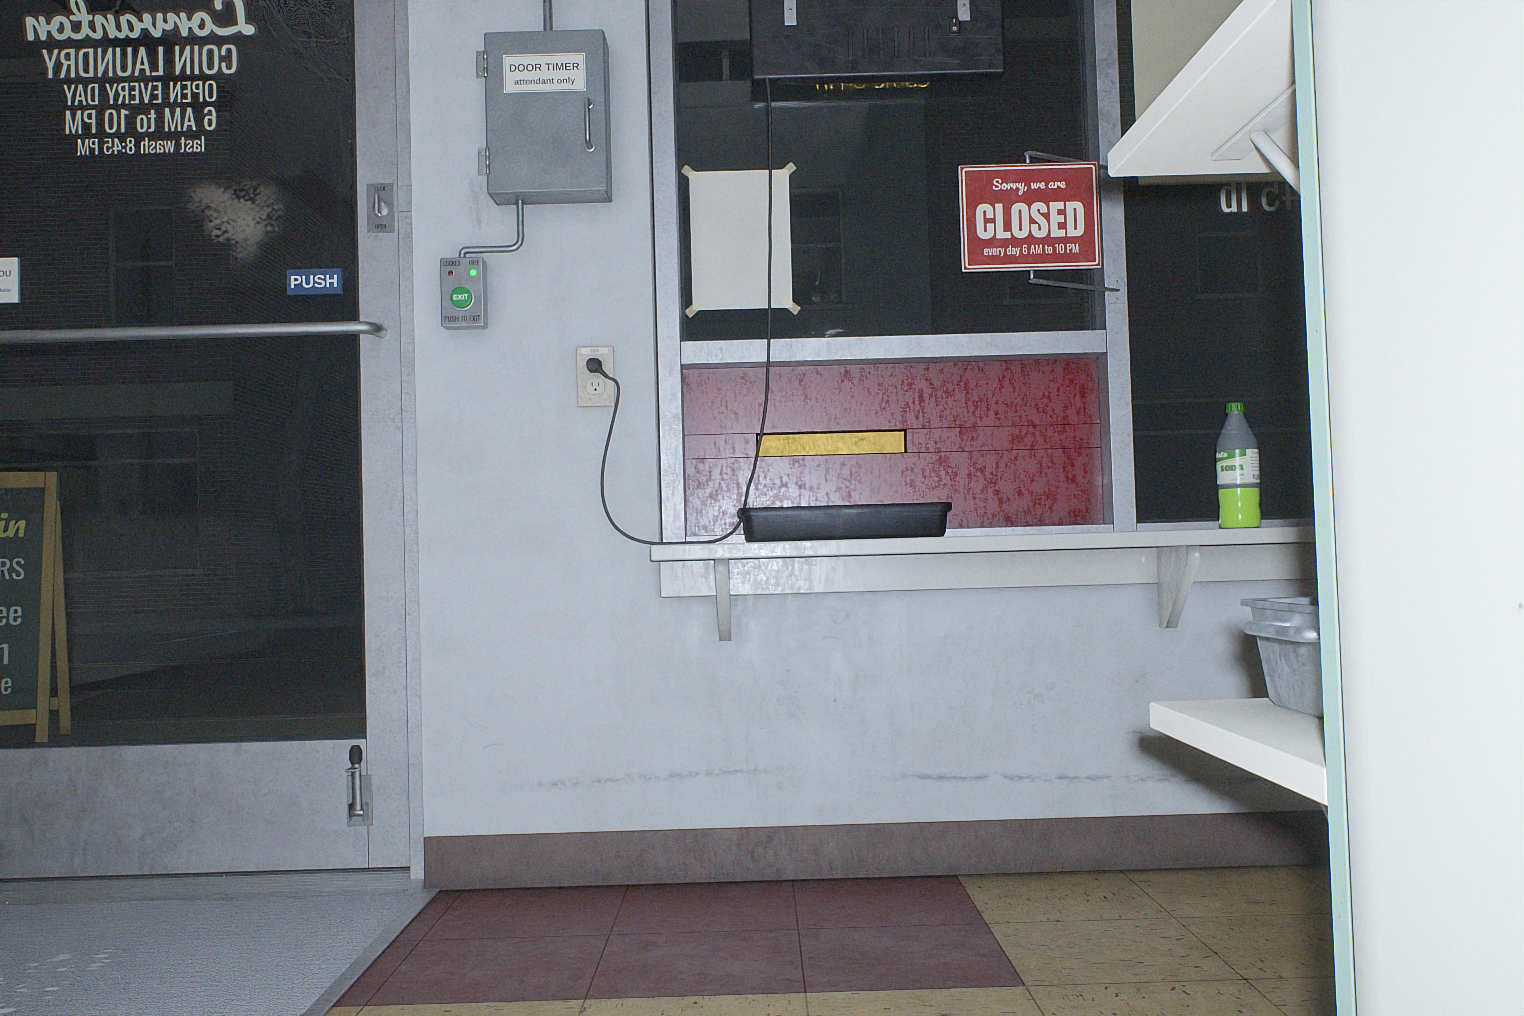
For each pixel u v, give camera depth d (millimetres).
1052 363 2617
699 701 2445
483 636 2448
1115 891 2288
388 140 2624
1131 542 2239
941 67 2562
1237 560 2440
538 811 2436
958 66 2562
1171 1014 1687
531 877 2428
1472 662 475
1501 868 460
